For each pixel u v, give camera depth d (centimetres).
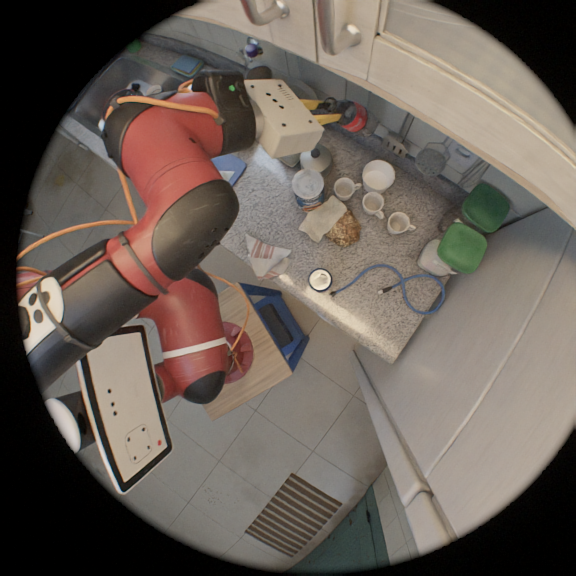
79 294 19.7
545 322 34.9
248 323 87.2
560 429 22.3
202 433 161.9
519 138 17.8
